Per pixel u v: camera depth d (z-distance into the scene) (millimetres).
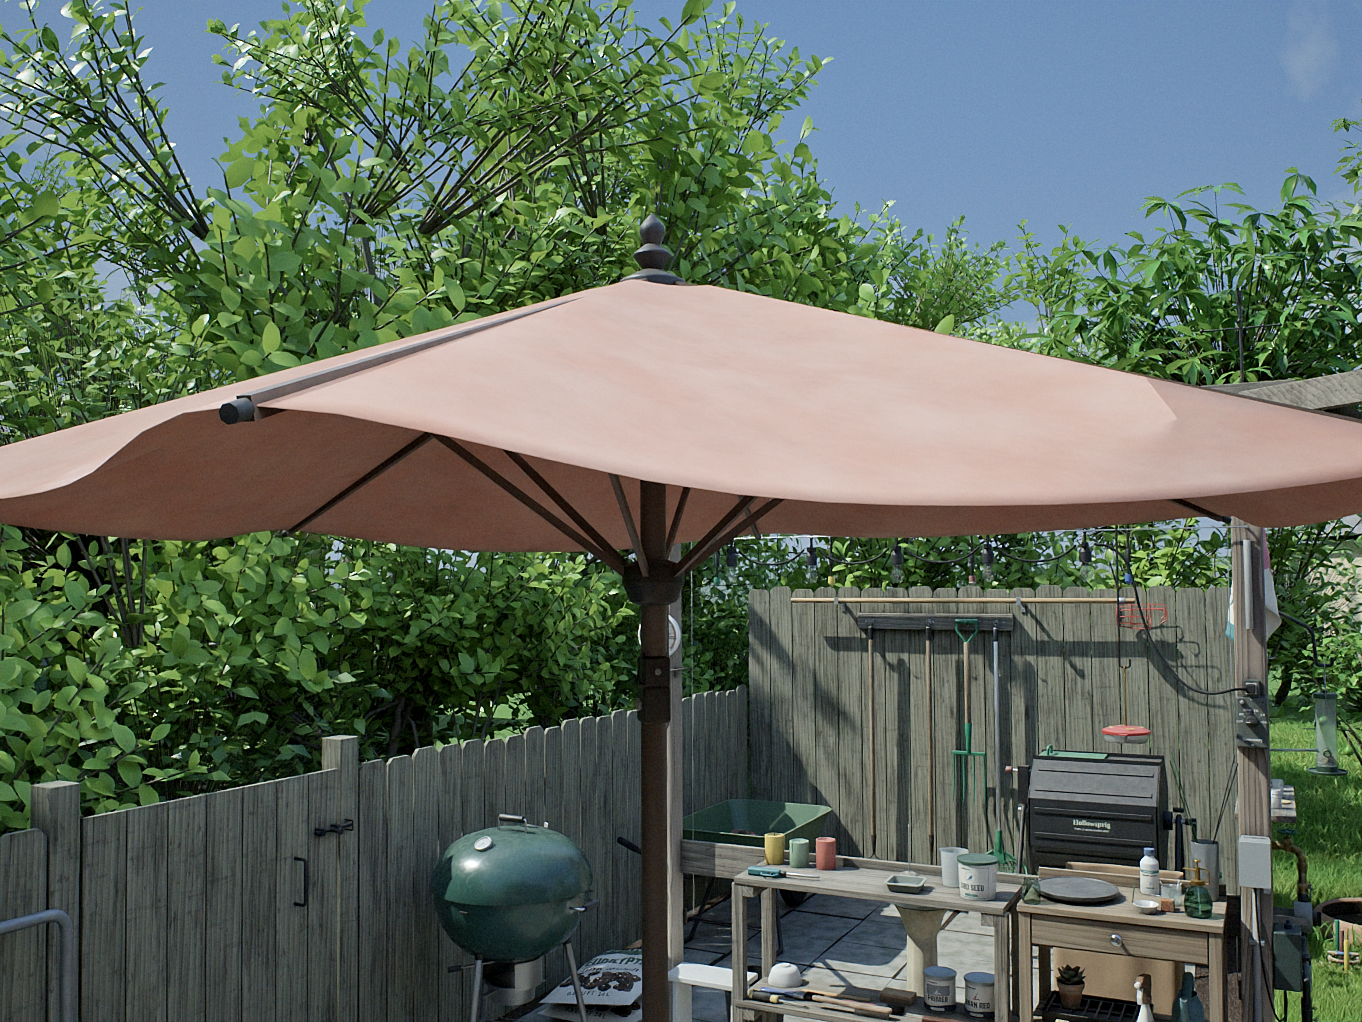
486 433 754
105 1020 3197
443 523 2393
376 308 7909
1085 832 5531
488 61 8080
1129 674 6188
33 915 2930
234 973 3607
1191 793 6018
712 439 930
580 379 971
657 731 1678
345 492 2263
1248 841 3330
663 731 1684
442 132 7834
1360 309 7751
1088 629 6297
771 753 7106
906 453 989
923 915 4299
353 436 1923
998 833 6374
